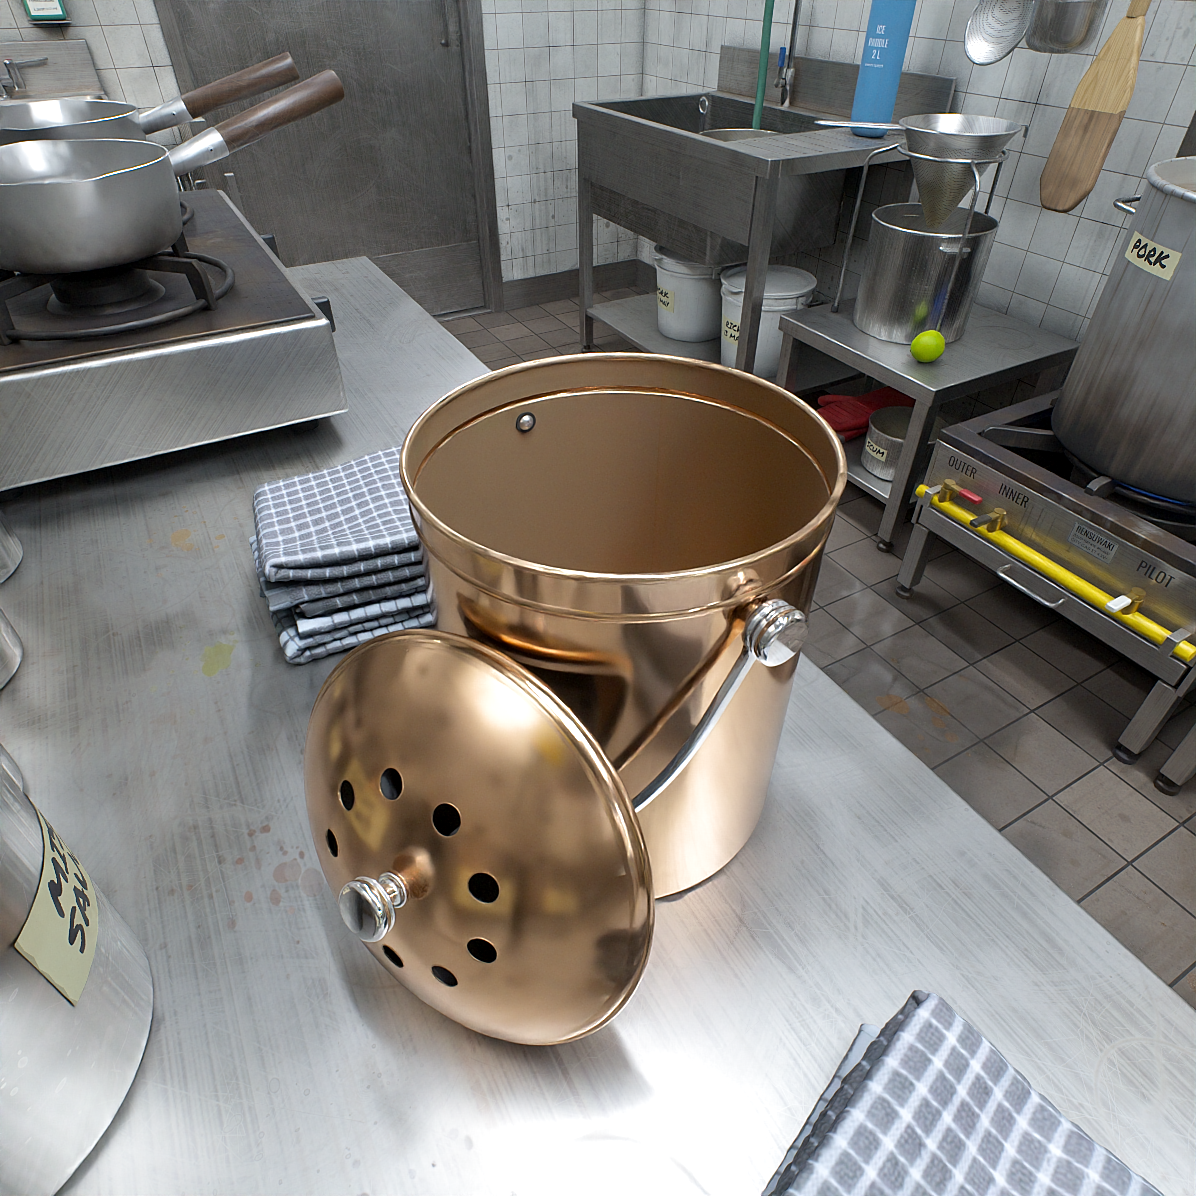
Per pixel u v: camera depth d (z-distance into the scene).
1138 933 1.199
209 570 0.601
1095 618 1.396
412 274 3.028
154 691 0.503
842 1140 0.252
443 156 2.846
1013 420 1.592
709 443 0.406
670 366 0.390
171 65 2.279
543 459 0.418
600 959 0.280
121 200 0.626
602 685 0.287
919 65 2.002
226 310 0.701
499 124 2.823
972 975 0.366
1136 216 1.278
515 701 0.279
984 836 0.423
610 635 0.271
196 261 0.677
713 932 0.381
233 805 0.437
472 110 2.783
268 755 0.464
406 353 0.922
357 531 0.526
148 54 2.240
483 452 0.390
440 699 0.287
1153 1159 0.311
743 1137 0.316
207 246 0.850
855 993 0.359
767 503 0.395
